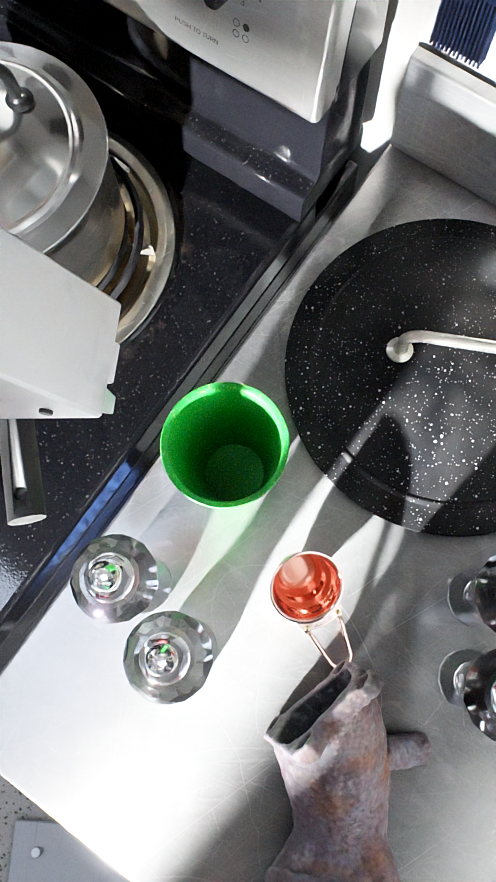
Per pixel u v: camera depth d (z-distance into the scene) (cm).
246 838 49.5
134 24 55.4
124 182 59.6
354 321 55.2
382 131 63.0
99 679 52.2
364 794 42.9
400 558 53.4
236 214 60.2
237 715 51.4
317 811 43.7
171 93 59.4
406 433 52.6
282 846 49.4
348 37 45.6
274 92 49.9
